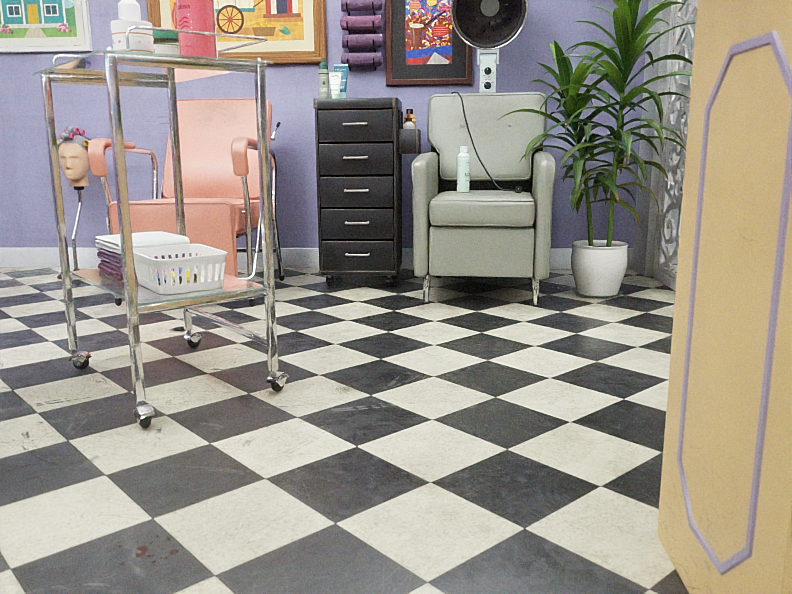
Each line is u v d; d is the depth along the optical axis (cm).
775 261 79.2
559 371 211.4
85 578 112.0
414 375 208.9
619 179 373.1
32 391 198.0
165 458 154.8
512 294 319.5
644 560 115.5
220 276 184.1
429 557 116.9
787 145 76.6
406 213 384.1
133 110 382.3
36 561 116.7
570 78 313.5
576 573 112.2
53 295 325.9
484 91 334.8
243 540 122.4
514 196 288.2
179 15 165.7
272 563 115.6
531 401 187.0
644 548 118.9
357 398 190.4
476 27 344.5
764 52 83.0
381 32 365.7
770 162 81.3
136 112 382.4
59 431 170.0
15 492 140.1
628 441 161.5
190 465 151.3
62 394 195.4
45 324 272.7
